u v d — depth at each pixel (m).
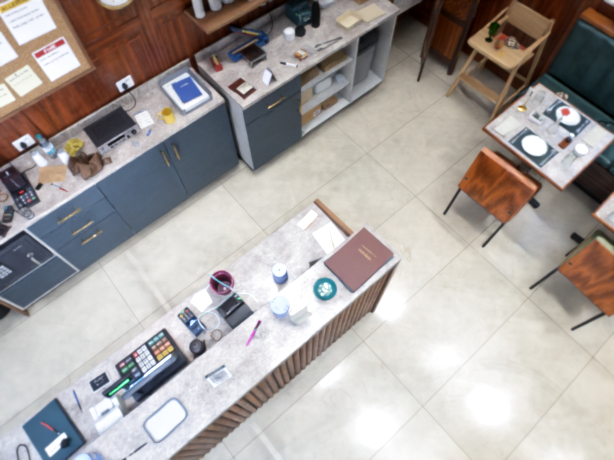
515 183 2.864
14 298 3.137
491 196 3.068
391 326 3.301
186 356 2.459
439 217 3.704
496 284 3.436
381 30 3.847
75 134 3.003
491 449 2.919
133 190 3.170
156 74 3.157
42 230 2.839
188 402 2.070
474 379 3.123
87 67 2.731
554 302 3.364
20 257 2.921
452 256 3.546
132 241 3.639
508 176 2.877
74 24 2.506
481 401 3.056
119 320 3.344
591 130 3.156
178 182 3.461
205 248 3.604
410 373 3.148
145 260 3.562
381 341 3.253
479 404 3.048
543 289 3.412
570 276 2.897
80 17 2.501
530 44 3.927
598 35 3.248
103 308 3.388
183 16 2.964
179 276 3.498
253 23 3.383
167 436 1.991
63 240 3.039
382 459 2.904
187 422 2.031
